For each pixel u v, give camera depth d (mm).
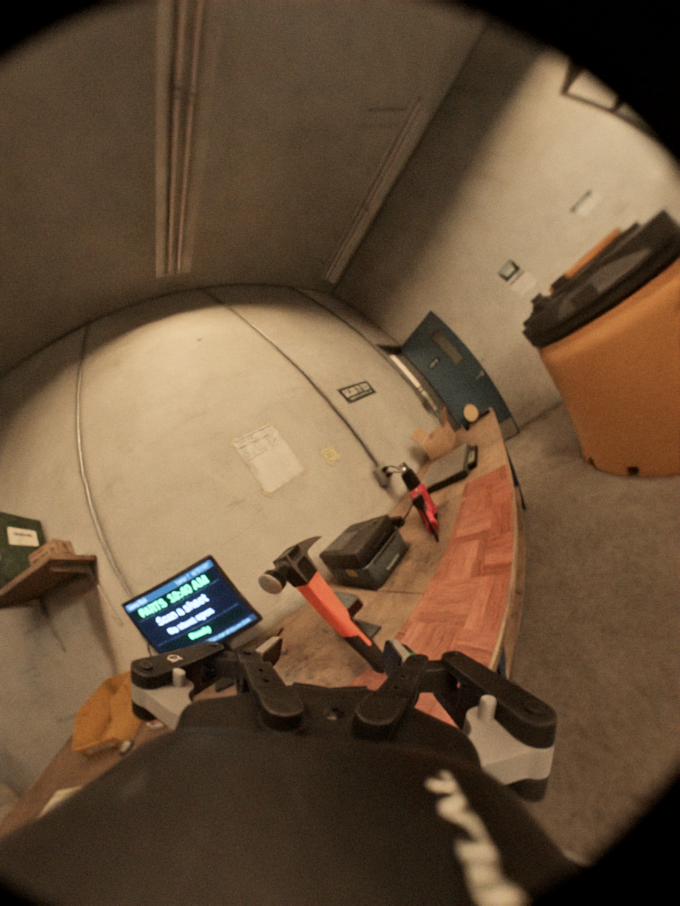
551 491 434
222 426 889
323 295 2324
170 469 748
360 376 1405
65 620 290
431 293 1321
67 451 569
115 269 613
